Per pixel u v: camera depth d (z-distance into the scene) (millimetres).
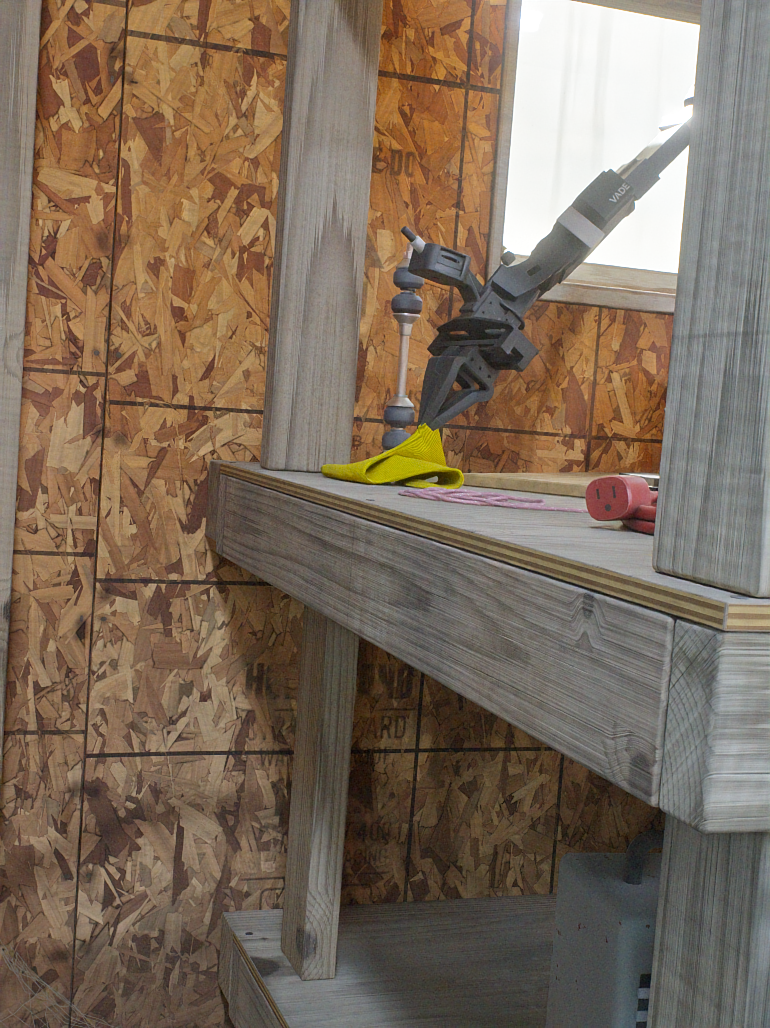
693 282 634
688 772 585
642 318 1720
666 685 606
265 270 1552
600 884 1150
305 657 1460
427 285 1619
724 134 614
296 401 1373
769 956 656
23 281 1407
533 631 733
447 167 1613
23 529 1491
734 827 579
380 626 967
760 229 585
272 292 1383
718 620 568
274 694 1606
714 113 623
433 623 871
